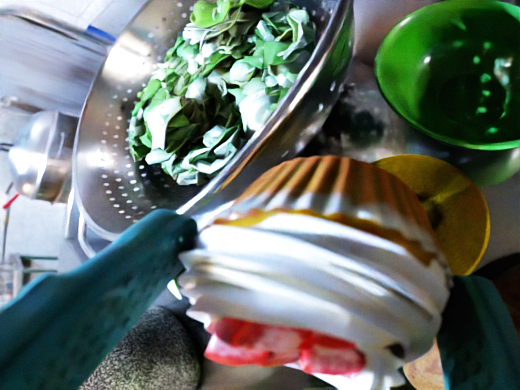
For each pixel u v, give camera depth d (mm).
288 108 77
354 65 189
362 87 183
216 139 149
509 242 110
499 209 117
